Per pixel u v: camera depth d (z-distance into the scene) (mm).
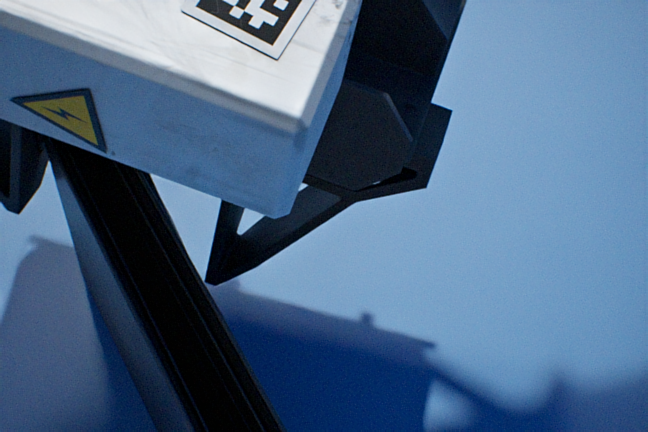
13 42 205
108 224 402
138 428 419
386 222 444
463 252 441
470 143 454
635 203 448
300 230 356
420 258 440
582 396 425
